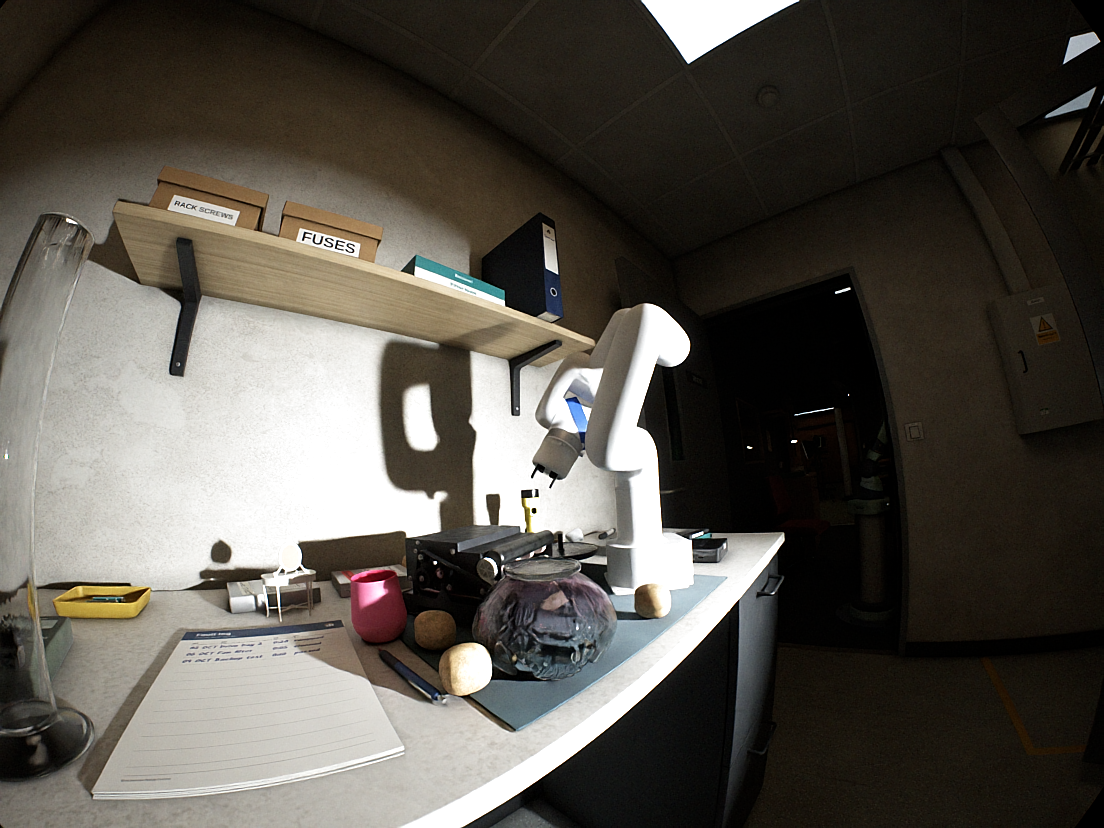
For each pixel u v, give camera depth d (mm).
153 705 148
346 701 228
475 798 149
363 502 721
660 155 1438
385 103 900
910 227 1202
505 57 958
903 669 974
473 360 1001
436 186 1004
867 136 1079
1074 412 576
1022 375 767
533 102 1165
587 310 1453
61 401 326
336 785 139
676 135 1311
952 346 1084
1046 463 712
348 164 796
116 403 403
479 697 257
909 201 1186
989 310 916
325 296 631
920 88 735
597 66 1002
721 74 975
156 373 462
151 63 387
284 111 664
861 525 1641
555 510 1121
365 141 839
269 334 630
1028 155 350
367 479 737
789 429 4161
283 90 658
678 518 1396
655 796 560
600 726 230
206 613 359
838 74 834
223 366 557
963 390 1043
